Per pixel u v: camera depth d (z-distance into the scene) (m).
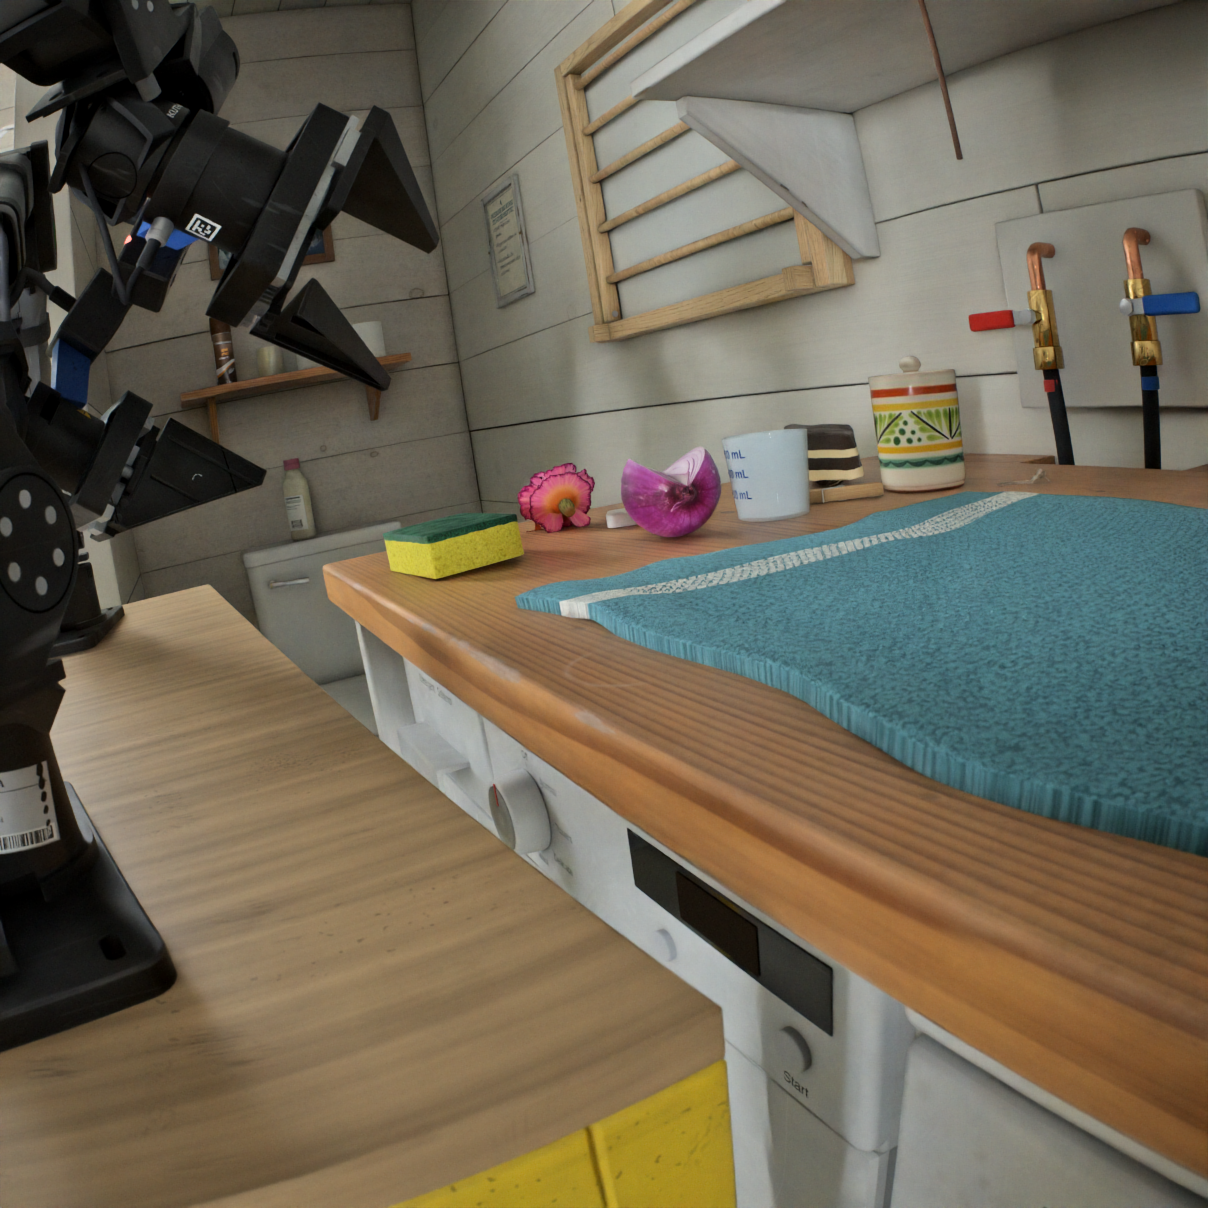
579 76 1.502
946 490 0.697
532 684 0.353
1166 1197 0.132
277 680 0.504
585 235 1.586
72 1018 0.180
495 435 2.373
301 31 2.168
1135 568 0.350
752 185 1.178
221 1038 0.178
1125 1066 0.117
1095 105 0.670
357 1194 0.138
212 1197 0.127
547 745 0.347
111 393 2.123
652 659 0.358
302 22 2.163
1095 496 0.535
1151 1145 0.110
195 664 0.579
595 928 0.213
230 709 0.456
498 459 2.391
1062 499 0.541
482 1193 0.153
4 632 0.223
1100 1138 0.153
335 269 2.332
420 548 0.627
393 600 0.574
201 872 0.267
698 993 0.180
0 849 0.222
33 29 0.255
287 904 0.242
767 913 0.222
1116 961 0.126
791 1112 0.330
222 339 2.126
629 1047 0.166
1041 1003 0.136
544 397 2.030
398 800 0.310
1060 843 0.168
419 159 2.380
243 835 0.294
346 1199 0.137
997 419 0.921
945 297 0.941
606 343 1.709
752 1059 0.346
